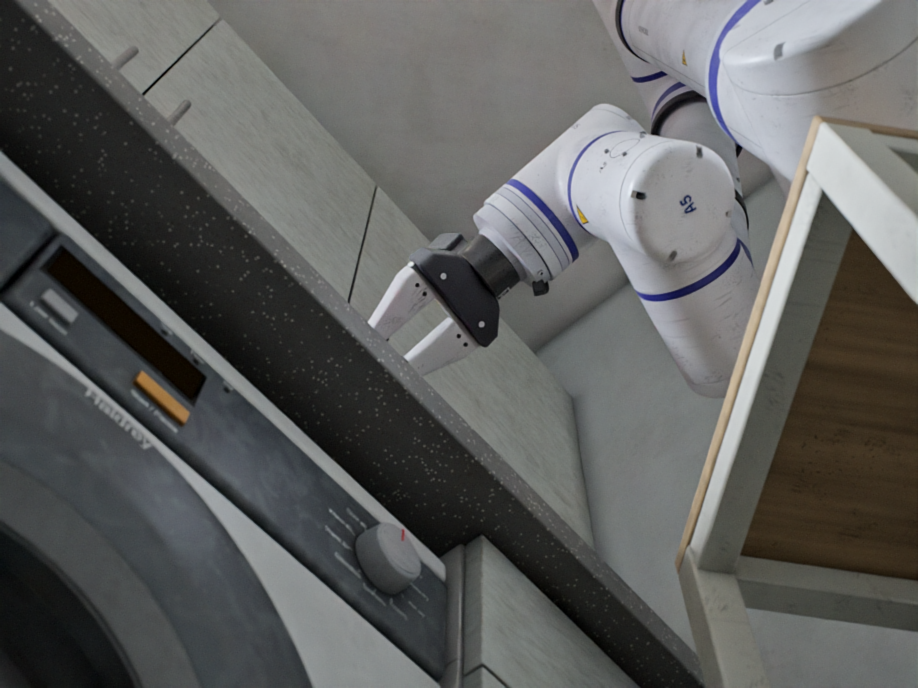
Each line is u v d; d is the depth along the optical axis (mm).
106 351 659
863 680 1285
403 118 2327
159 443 653
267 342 797
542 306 2522
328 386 813
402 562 744
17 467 488
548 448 1947
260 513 687
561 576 890
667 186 895
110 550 505
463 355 1064
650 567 1704
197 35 1791
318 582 698
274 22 2242
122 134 729
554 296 2509
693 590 787
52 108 722
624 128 1027
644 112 2310
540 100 2303
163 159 736
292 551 697
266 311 786
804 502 799
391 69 2280
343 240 1757
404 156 2365
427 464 843
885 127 681
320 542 720
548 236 1021
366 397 817
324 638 667
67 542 499
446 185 2393
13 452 488
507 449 1779
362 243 1833
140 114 732
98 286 693
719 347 975
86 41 734
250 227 763
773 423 736
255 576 573
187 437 672
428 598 790
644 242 905
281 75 2291
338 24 2241
